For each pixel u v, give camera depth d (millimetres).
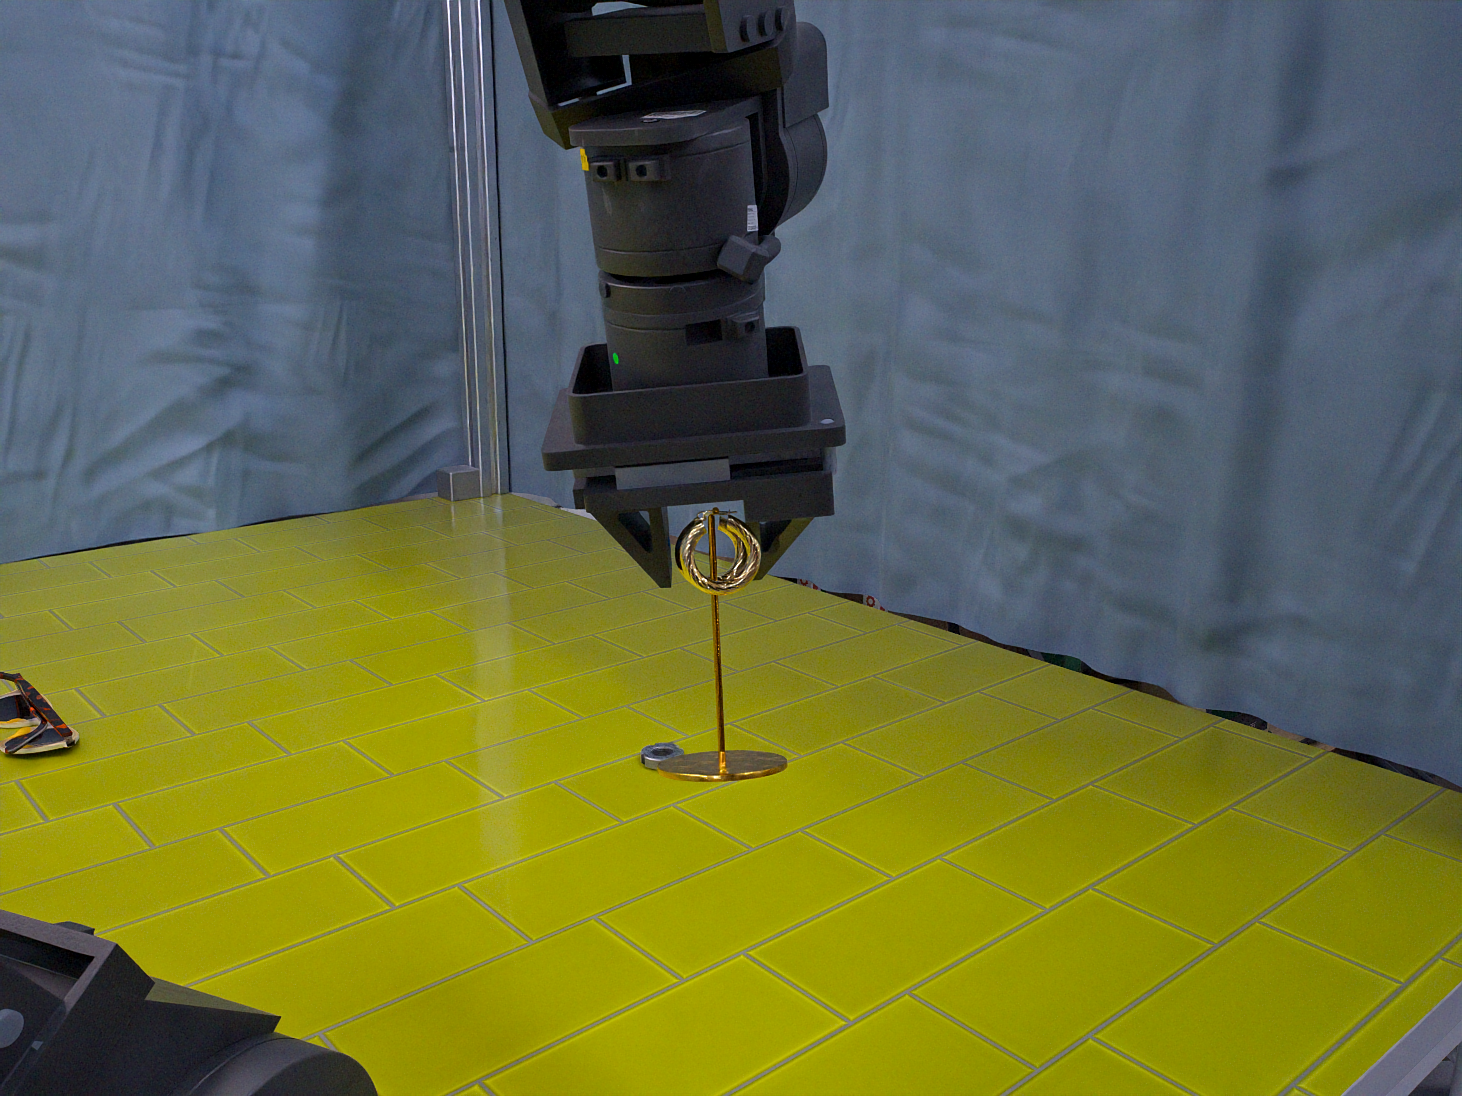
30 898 668
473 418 1562
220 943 627
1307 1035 562
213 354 1376
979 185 1017
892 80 1069
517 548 1347
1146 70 895
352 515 1486
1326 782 808
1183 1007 581
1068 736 876
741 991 590
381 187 1479
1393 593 819
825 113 1119
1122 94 913
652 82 427
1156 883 687
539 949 623
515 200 1506
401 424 1557
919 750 852
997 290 1019
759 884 683
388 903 663
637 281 458
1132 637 972
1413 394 788
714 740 866
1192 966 612
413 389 1559
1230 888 682
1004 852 718
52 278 1271
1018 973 605
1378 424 803
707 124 409
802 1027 565
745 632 1085
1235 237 851
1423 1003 585
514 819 754
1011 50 975
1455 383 771
